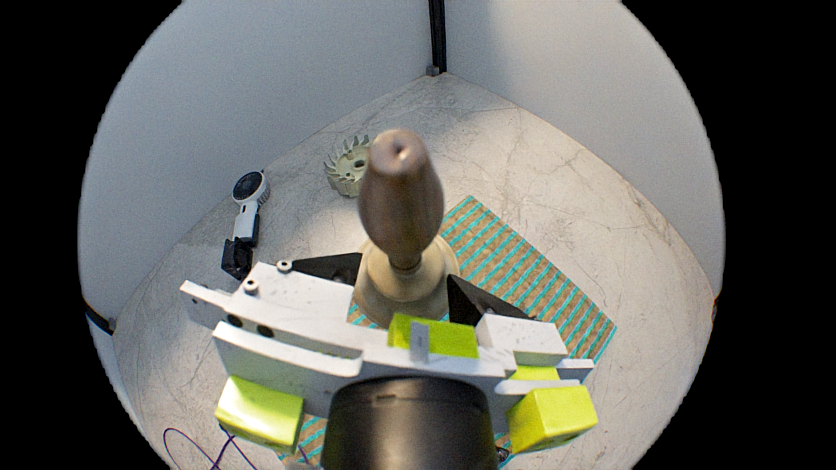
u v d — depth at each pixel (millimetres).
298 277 104
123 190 331
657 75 235
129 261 418
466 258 416
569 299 362
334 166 516
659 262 361
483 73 613
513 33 452
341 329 88
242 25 321
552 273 386
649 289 343
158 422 294
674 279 337
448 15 540
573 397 77
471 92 642
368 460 51
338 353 84
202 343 389
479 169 505
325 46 470
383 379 72
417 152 54
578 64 386
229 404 70
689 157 267
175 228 492
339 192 485
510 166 502
